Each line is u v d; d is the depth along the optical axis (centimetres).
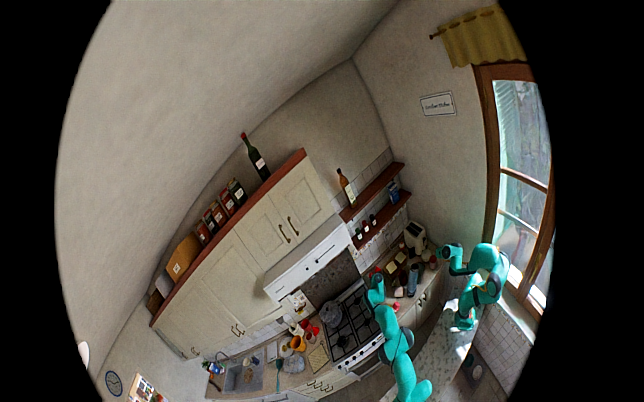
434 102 52.0
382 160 122.2
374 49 70.8
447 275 94.8
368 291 93.9
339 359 100.8
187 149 44.5
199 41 16.1
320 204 89.7
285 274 82.6
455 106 39.5
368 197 112.9
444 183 71.6
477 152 35.7
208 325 104.1
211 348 113.5
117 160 12.4
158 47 8.8
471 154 40.5
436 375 44.1
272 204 85.8
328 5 28.8
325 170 118.7
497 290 17.6
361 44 77.5
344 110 108.7
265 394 101.6
